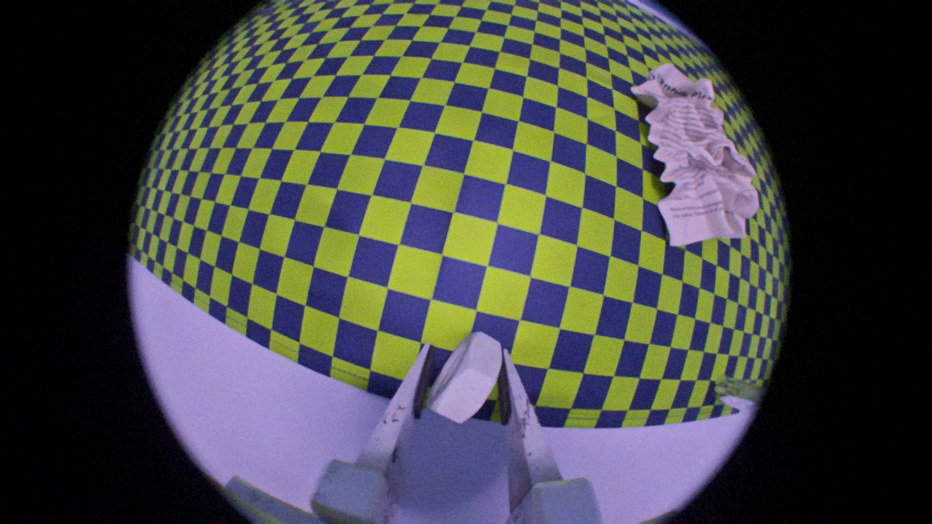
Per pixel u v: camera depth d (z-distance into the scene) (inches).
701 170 3.97
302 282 3.95
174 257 3.92
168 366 3.68
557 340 3.94
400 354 3.89
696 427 3.79
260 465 3.58
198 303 3.85
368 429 3.78
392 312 3.94
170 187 4.09
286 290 3.93
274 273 3.96
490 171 4.16
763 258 4.18
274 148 4.17
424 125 4.22
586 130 4.28
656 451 3.75
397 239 4.04
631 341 3.95
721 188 3.82
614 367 3.90
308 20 4.61
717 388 3.67
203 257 3.95
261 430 3.68
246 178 4.11
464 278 4.00
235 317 3.86
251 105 4.29
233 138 4.20
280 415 3.74
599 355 3.92
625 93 4.43
